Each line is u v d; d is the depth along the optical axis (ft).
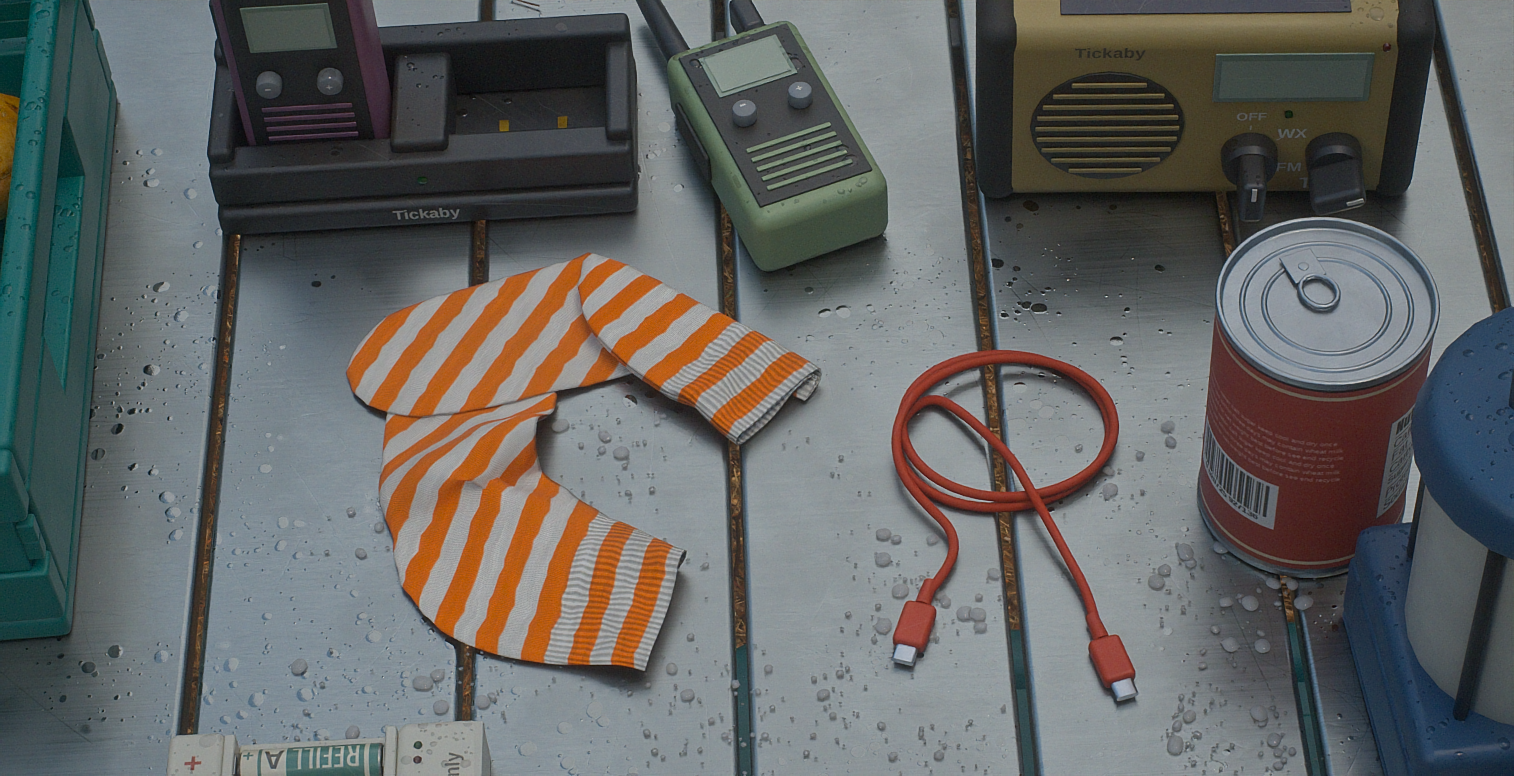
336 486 3.948
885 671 3.735
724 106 4.171
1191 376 3.994
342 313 4.128
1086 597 3.765
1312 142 4.073
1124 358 4.017
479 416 3.981
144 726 3.736
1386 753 3.580
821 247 4.121
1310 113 4.043
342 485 3.949
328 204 4.189
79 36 4.165
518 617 3.790
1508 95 4.273
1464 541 3.261
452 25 4.240
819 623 3.783
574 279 4.135
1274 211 4.162
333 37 4.036
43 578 3.726
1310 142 4.077
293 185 4.163
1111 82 4.005
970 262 4.133
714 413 3.946
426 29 4.238
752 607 3.802
